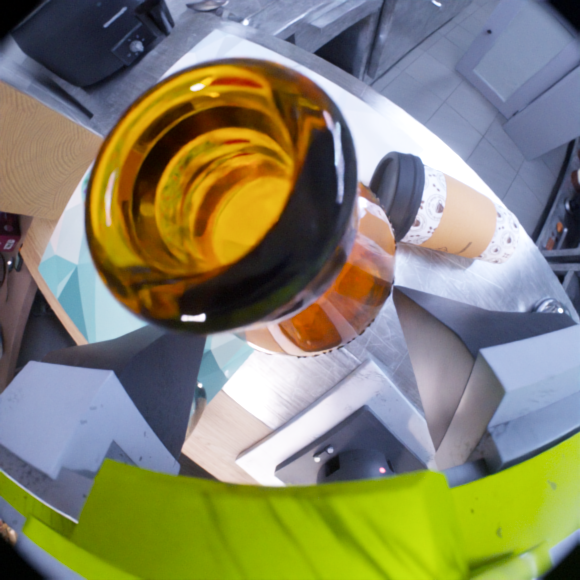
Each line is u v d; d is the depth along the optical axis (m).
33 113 0.166
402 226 0.215
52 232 0.320
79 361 0.056
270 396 0.306
